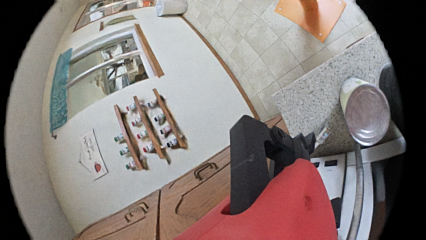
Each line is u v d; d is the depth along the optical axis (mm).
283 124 591
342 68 85
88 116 689
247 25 815
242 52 1072
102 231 299
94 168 636
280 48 724
